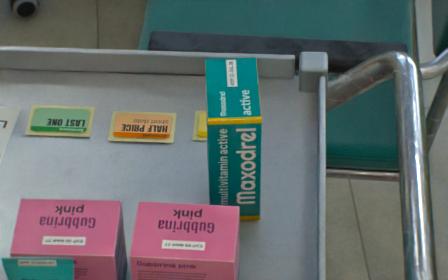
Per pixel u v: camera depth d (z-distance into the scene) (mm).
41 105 1171
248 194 1050
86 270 959
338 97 1186
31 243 955
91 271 960
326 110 1200
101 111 1166
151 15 1948
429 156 2373
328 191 2313
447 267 2189
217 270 950
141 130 1145
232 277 955
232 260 943
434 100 1684
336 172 1786
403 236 1004
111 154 1128
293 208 1082
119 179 1106
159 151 1130
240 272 1034
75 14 2664
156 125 1150
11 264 857
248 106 999
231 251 949
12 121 1156
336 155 1755
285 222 1071
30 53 1190
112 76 1199
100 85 1190
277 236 1061
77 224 968
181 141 1138
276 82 1192
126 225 1070
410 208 1014
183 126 1152
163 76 1198
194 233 961
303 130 1147
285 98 1177
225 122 990
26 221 970
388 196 2304
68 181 1105
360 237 2237
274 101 1174
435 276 971
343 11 1951
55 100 1176
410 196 1023
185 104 1172
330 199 2299
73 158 1124
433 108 1691
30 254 949
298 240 1058
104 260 950
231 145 1008
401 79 1120
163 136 1140
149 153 1128
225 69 1029
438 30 1623
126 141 1137
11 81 1194
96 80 1195
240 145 1009
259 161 1023
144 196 1092
